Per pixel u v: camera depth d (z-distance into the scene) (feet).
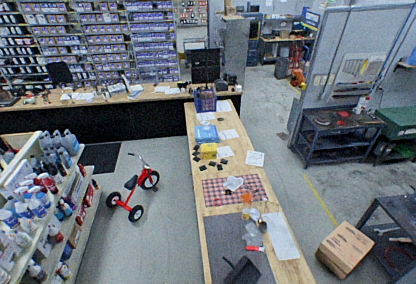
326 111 12.612
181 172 13.134
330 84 12.045
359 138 12.928
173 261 9.177
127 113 14.286
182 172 13.133
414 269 6.999
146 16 18.319
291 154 14.235
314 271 8.805
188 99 14.246
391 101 13.312
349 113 12.541
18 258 6.110
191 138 11.350
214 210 7.999
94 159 14.086
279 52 28.469
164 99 13.851
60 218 8.321
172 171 13.208
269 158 13.971
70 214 8.520
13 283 5.640
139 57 20.221
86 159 14.097
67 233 8.082
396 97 13.177
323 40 10.528
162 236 10.035
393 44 11.026
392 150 13.552
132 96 13.583
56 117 13.821
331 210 10.960
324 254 8.809
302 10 25.522
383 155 13.117
